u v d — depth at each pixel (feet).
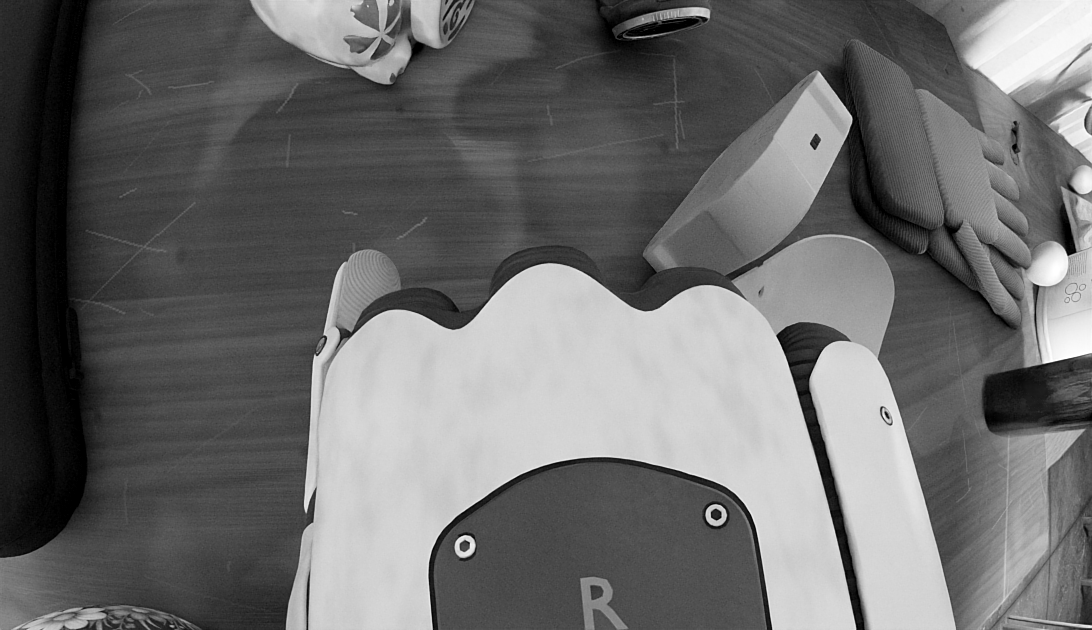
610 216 0.675
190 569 0.439
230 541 0.462
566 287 0.197
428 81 0.637
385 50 0.536
